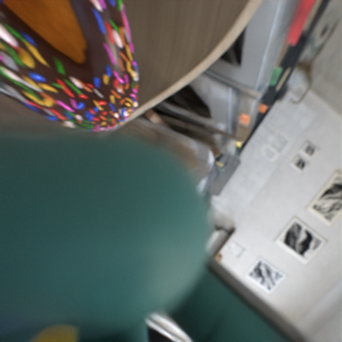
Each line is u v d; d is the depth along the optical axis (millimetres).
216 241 3255
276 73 536
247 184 2970
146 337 66
